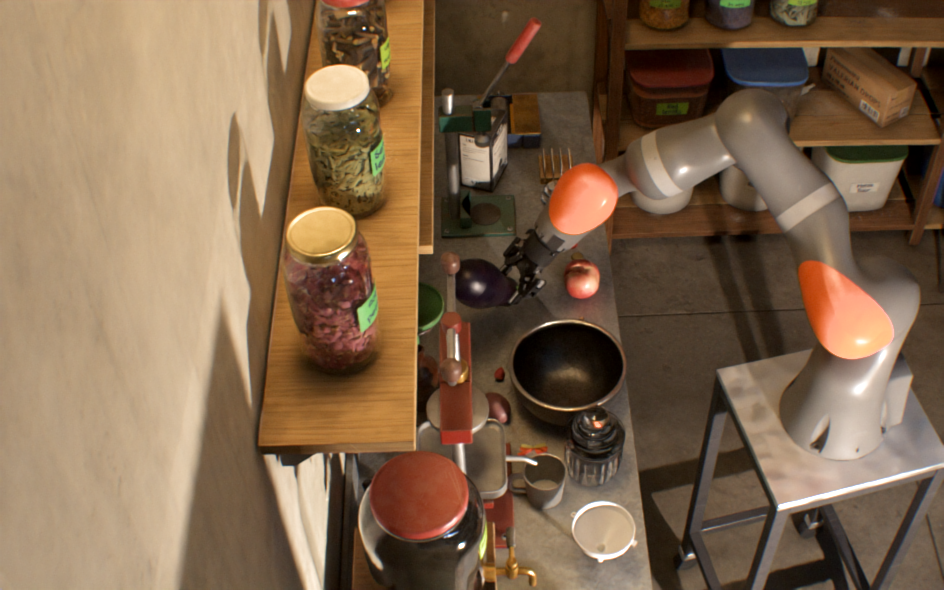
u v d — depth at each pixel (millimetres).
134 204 986
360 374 1535
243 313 1430
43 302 766
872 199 3959
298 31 1936
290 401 1508
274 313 1611
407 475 1792
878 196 3950
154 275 1042
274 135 1686
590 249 2865
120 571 900
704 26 3434
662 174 2318
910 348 3718
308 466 1889
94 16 882
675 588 3177
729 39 3387
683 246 4053
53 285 786
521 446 2472
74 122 836
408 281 1644
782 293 3894
